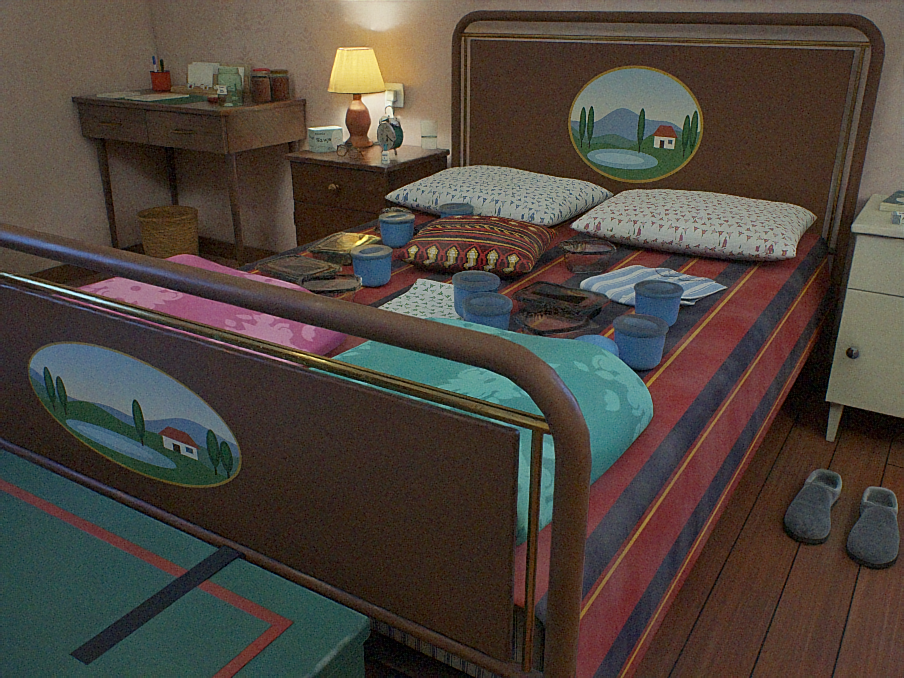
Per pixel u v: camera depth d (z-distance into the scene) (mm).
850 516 1944
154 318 1027
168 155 3783
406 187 2559
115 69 3552
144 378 1082
